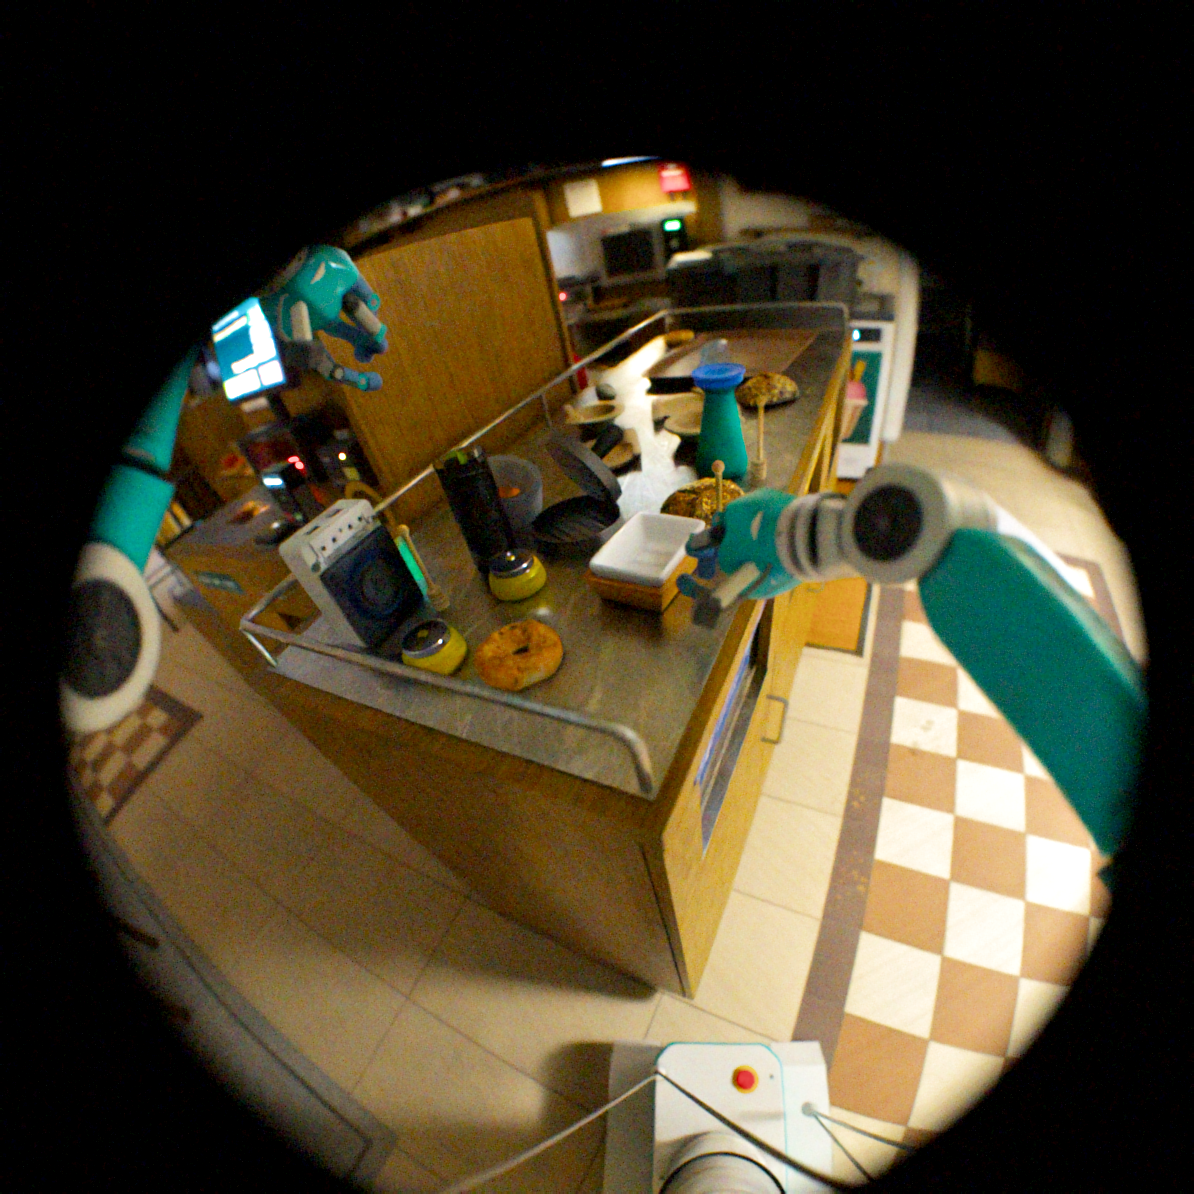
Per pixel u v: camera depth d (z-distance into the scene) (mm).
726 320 1412
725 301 1368
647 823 347
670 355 1097
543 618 526
